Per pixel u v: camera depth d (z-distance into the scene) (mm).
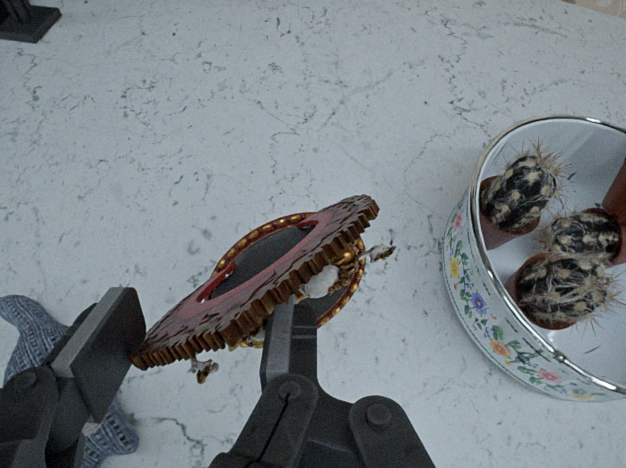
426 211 352
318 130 390
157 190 348
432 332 301
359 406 79
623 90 452
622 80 461
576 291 214
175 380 275
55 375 93
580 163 336
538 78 449
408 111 409
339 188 359
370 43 459
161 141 374
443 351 294
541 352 226
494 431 268
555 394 258
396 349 293
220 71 423
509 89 436
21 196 338
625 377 283
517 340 237
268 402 81
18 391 81
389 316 305
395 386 281
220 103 401
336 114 401
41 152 362
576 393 241
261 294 88
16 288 299
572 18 518
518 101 427
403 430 74
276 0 491
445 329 302
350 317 303
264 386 92
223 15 471
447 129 400
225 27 460
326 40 457
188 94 405
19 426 74
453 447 263
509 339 244
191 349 88
